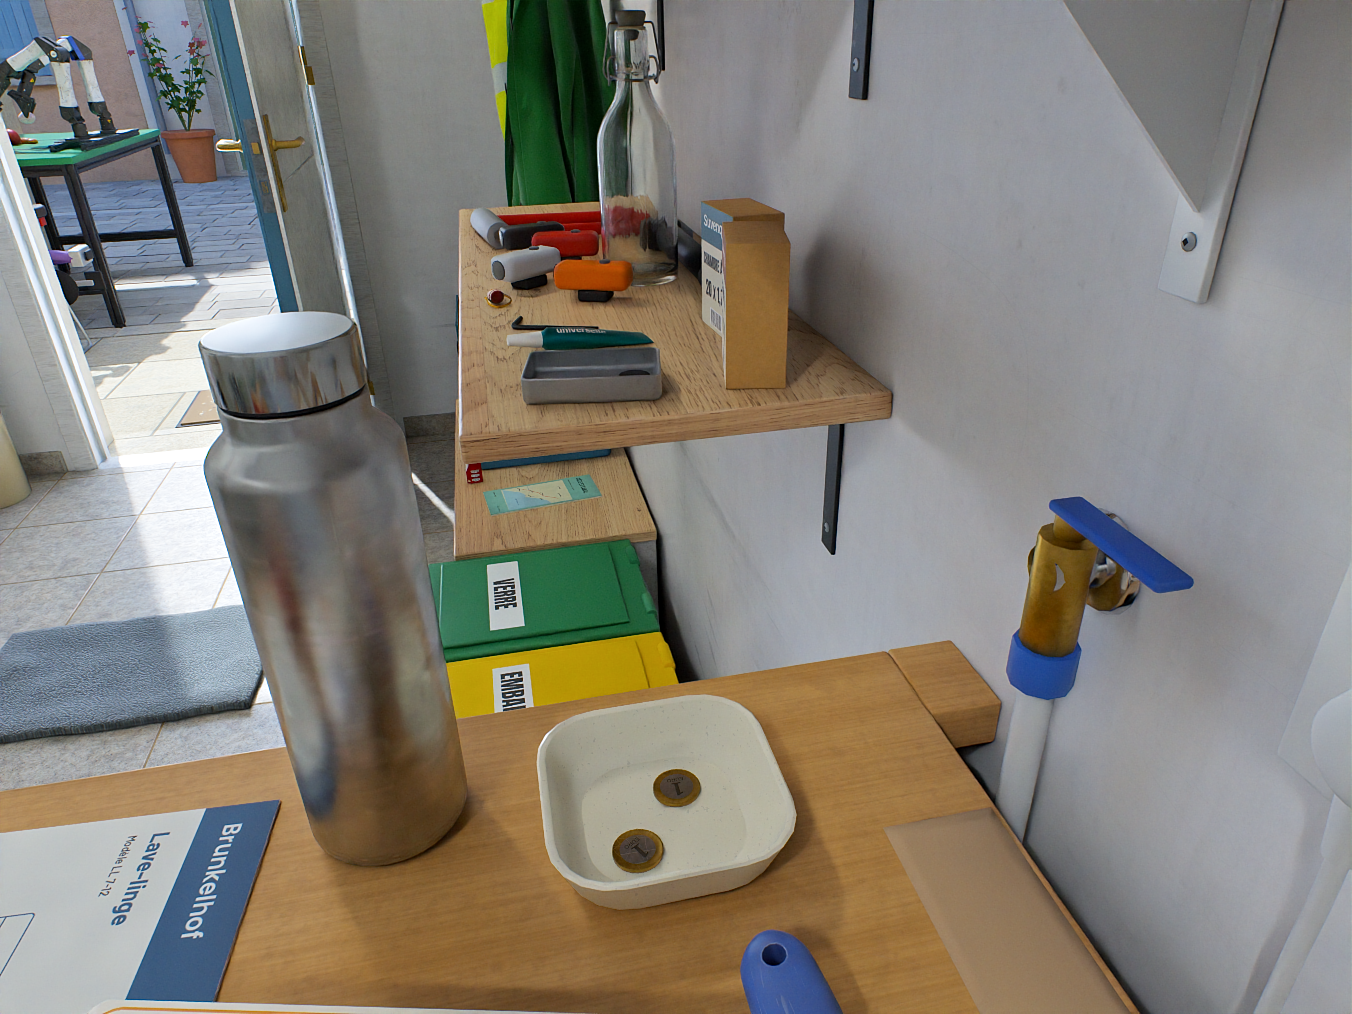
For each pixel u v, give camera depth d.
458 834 0.417
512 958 0.361
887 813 0.424
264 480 0.307
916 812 0.424
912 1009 0.338
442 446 3.059
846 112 0.606
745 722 0.446
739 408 0.565
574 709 0.494
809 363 0.636
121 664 1.991
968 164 0.464
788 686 0.507
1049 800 0.460
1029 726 0.422
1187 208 0.317
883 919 0.373
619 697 0.502
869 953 0.359
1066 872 0.453
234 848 0.410
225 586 2.294
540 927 0.373
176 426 3.260
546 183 1.476
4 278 2.640
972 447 0.494
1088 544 0.375
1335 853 0.259
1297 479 0.292
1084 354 0.390
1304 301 0.282
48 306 2.751
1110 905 0.420
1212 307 0.318
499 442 0.540
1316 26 0.267
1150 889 0.390
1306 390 0.285
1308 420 0.285
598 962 0.358
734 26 0.828
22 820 0.430
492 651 1.280
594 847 0.404
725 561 1.131
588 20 1.428
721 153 0.923
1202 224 0.311
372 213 2.787
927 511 0.558
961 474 0.510
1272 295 0.293
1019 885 0.386
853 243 0.620
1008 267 0.439
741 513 1.021
